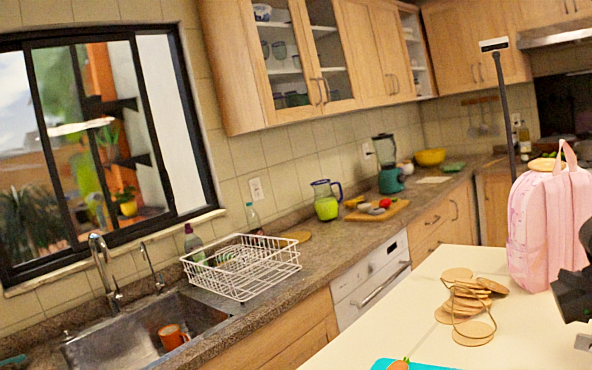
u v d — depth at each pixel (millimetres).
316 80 1615
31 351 1004
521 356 631
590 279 447
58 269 1180
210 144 1626
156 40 2173
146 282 1375
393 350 777
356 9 1943
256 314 1049
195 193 2337
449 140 2995
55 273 1131
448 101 2895
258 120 1490
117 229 1380
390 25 2211
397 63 2244
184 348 917
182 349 913
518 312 776
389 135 2116
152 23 1456
